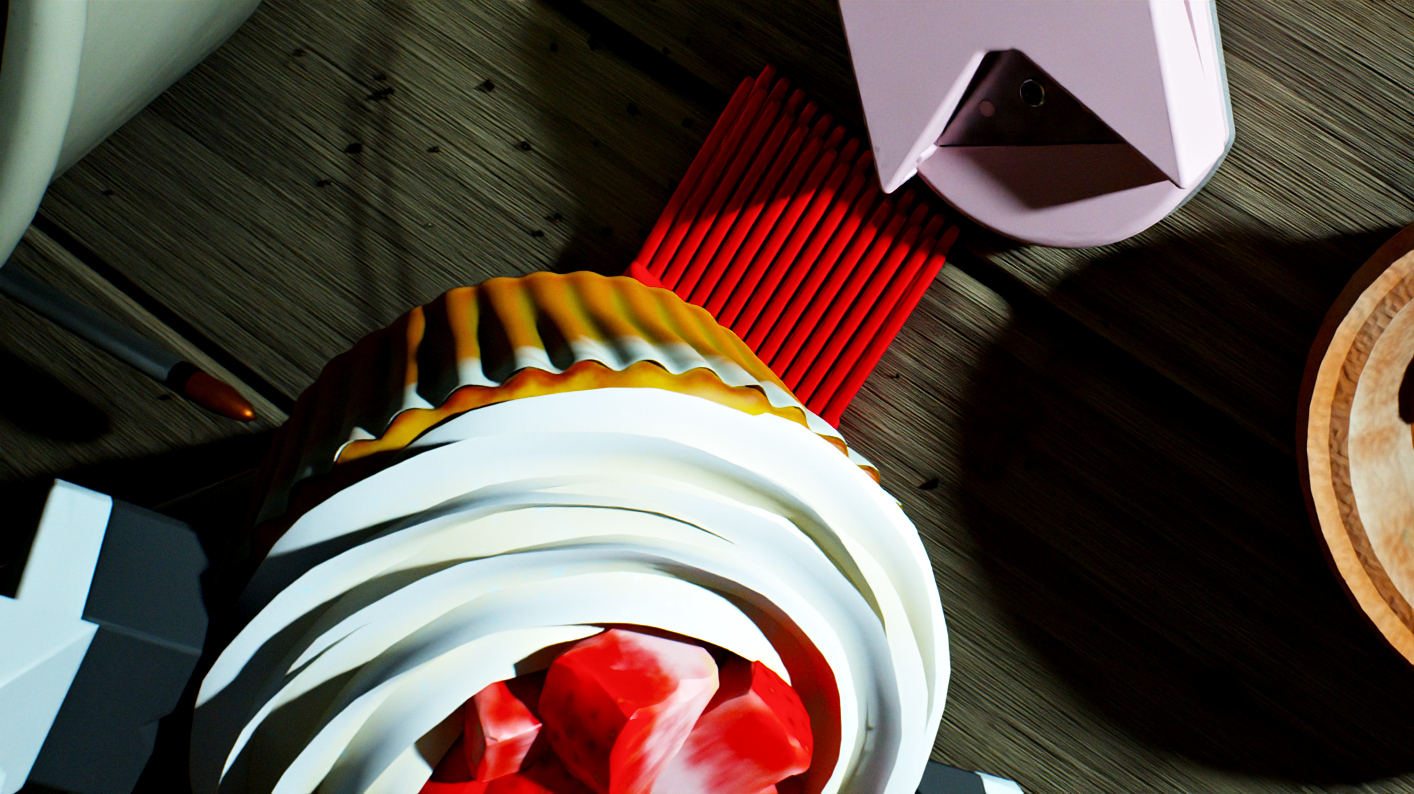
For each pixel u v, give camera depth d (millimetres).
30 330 448
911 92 290
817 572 164
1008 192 299
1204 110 281
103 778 157
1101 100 276
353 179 379
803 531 168
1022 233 301
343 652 153
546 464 158
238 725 158
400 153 371
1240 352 304
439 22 354
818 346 334
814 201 327
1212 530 320
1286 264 295
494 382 165
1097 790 353
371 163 375
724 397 170
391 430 161
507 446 156
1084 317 315
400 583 154
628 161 346
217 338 417
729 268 340
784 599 162
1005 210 300
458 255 374
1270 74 285
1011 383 327
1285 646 322
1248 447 315
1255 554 318
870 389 341
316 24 368
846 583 165
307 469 163
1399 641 289
